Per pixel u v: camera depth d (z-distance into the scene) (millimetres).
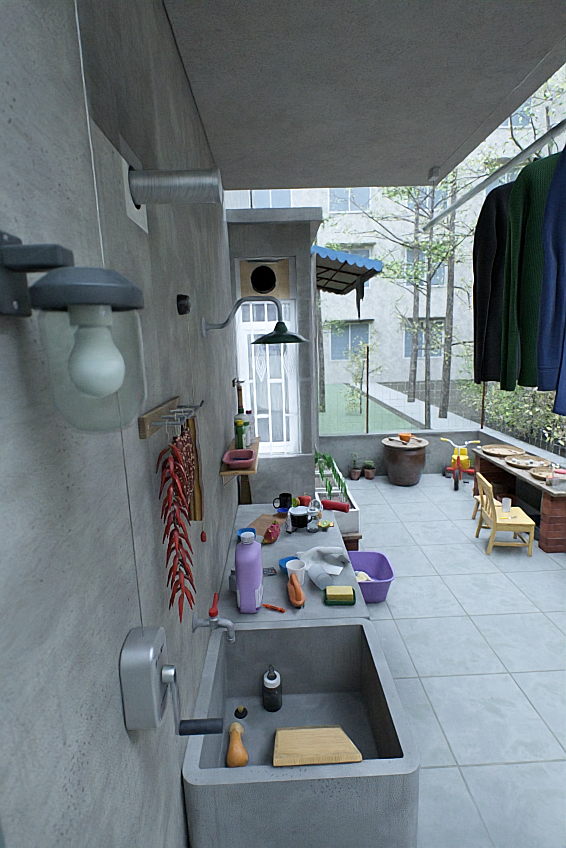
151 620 869
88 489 602
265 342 1568
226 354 2457
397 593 3130
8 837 404
